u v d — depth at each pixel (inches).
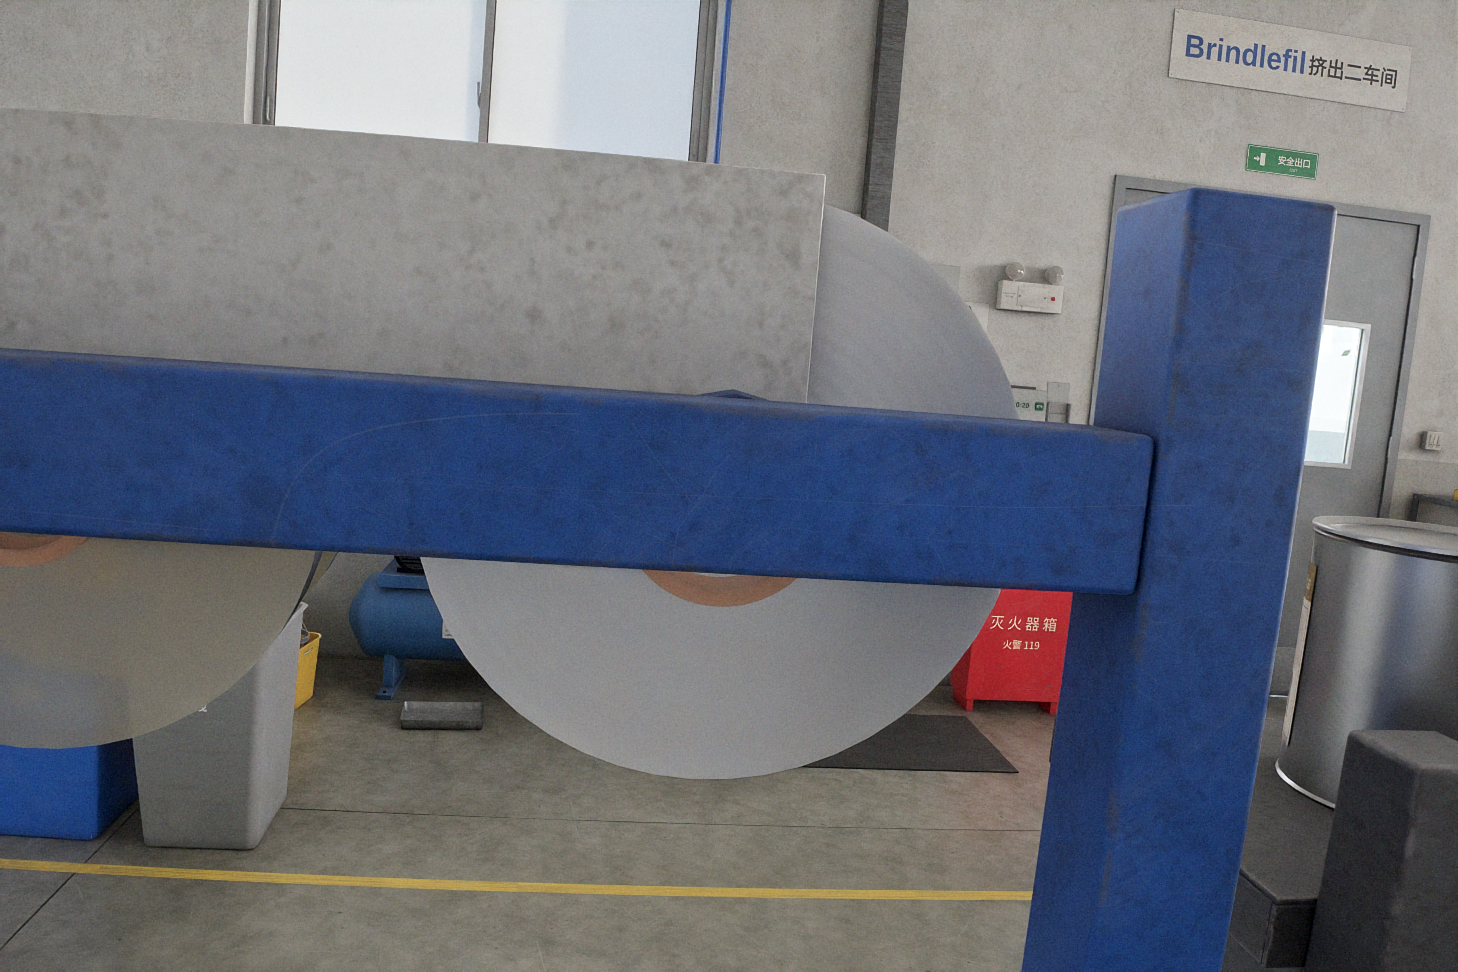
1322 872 16.62
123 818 116.40
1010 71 178.38
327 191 13.07
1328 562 19.67
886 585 15.56
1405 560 18.21
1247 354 12.50
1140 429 13.08
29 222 12.74
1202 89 182.21
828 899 112.52
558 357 13.65
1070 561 12.70
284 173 12.99
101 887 101.77
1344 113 185.48
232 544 11.70
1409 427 195.15
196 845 111.27
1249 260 12.34
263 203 13.01
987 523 12.53
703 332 13.80
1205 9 180.32
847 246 14.16
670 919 106.10
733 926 105.70
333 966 93.02
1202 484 12.67
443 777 135.77
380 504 11.77
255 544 11.71
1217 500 12.71
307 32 171.89
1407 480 196.60
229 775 110.24
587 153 13.34
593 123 177.51
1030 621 177.00
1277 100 183.87
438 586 14.93
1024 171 180.98
